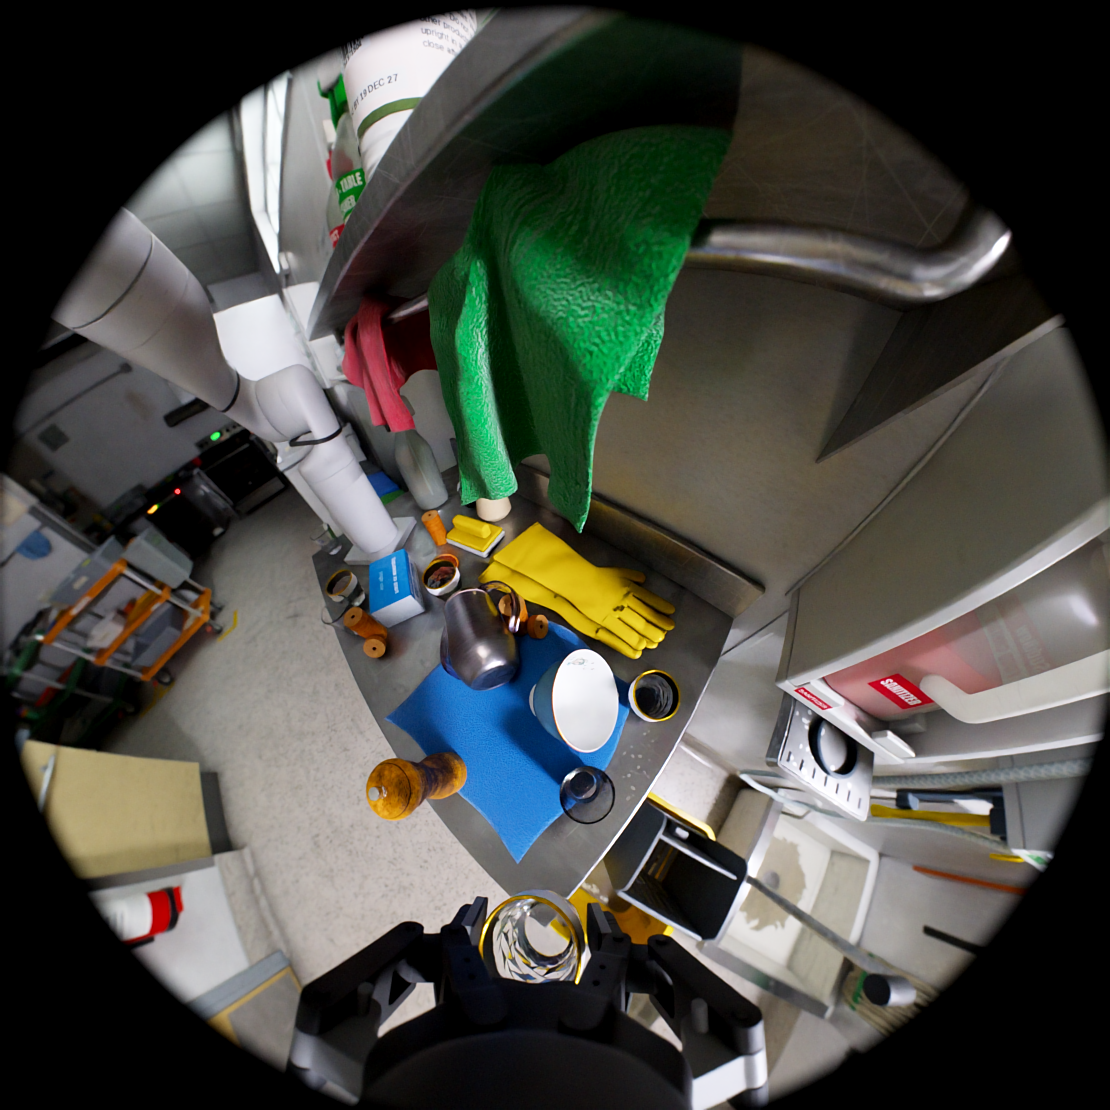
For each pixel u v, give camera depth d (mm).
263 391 170
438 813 195
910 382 53
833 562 183
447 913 499
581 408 80
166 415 1099
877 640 97
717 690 509
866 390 96
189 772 497
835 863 422
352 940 366
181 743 652
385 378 177
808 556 217
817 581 200
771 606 290
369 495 359
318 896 442
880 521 131
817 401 135
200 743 693
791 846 532
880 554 121
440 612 355
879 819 222
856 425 102
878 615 103
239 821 530
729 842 576
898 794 217
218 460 1688
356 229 54
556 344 68
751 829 542
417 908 496
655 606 340
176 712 751
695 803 747
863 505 149
